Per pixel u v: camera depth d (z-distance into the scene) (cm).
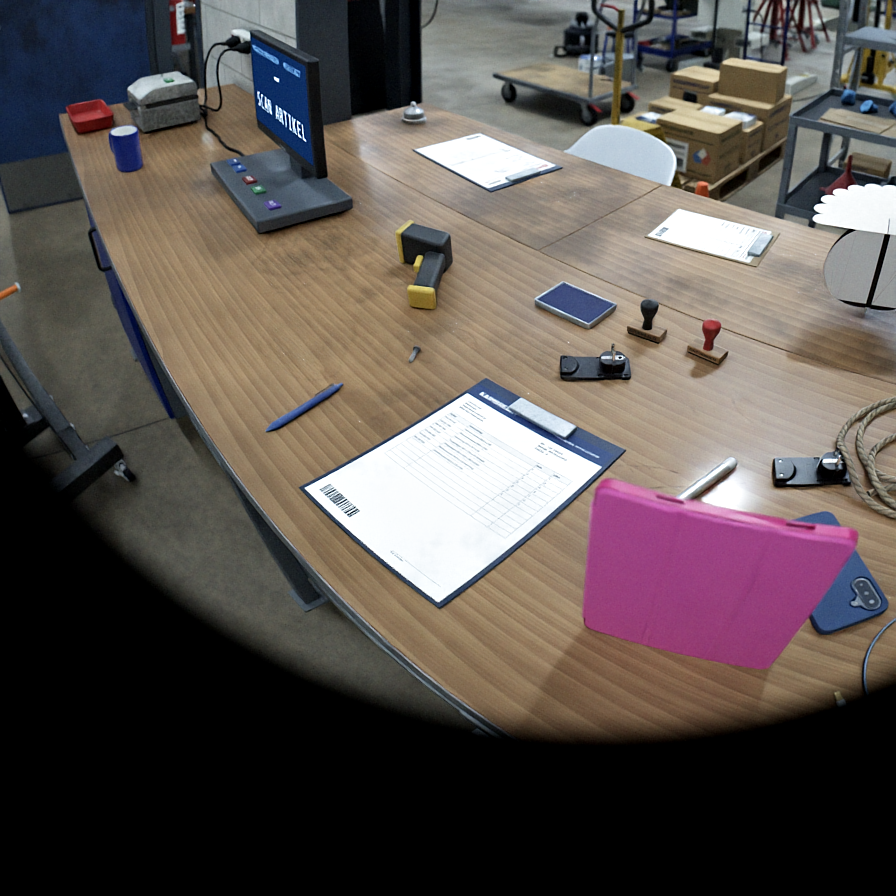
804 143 457.2
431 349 82.9
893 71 704.3
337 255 105.2
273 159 135.3
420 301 92.2
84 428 120.6
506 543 49.3
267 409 63.4
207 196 118.7
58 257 206.3
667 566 33.6
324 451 58.7
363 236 113.5
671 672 33.3
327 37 170.1
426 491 55.4
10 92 225.5
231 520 111.4
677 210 134.3
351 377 73.7
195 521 105.8
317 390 69.5
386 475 56.8
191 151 140.6
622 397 75.8
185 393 61.3
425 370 77.9
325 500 50.7
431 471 58.7
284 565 87.7
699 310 97.4
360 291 95.1
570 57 702.0
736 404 74.1
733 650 33.1
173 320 75.8
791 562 29.6
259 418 61.3
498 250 114.1
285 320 83.4
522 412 70.4
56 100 249.8
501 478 59.1
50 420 104.7
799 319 94.0
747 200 358.8
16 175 228.9
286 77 118.7
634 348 87.0
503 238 118.8
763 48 768.1
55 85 248.8
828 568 28.6
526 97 544.4
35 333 152.0
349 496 52.2
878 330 89.1
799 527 30.2
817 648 34.2
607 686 31.7
